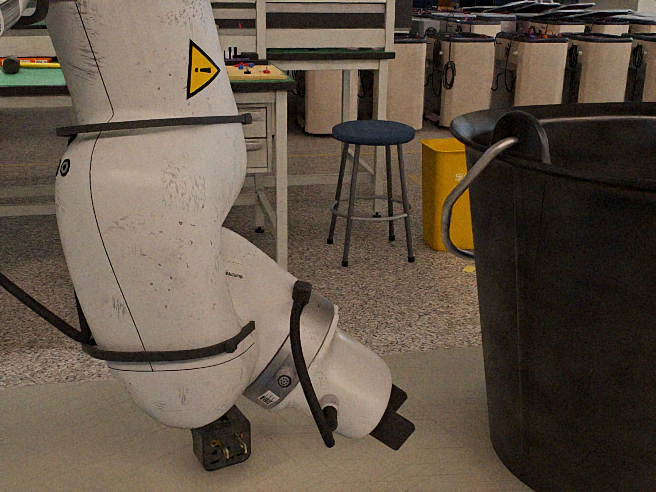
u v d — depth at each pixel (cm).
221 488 59.2
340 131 309.1
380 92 361.4
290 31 342.5
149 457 62.9
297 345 40.7
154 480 60.1
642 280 46.9
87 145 35.0
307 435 66.2
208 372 39.0
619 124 69.9
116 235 34.8
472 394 73.1
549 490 58.0
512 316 55.0
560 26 807.4
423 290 295.3
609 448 53.2
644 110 69.5
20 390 72.6
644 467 53.0
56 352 243.3
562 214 48.1
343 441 65.4
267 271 45.4
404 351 247.2
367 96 620.2
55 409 69.6
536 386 55.2
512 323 55.3
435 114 614.3
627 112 69.8
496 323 57.5
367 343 252.3
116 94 36.0
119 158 34.3
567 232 48.3
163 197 34.7
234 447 61.5
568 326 51.0
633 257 46.5
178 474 60.8
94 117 37.0
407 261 325.0
